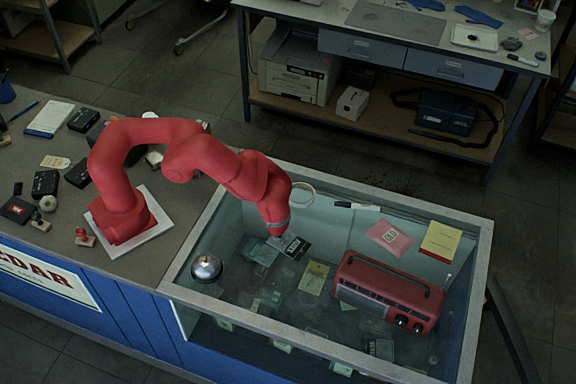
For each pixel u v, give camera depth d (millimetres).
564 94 2459
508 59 2073
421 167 2749
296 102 2789
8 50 3290
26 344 2090
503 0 2384
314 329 1625
